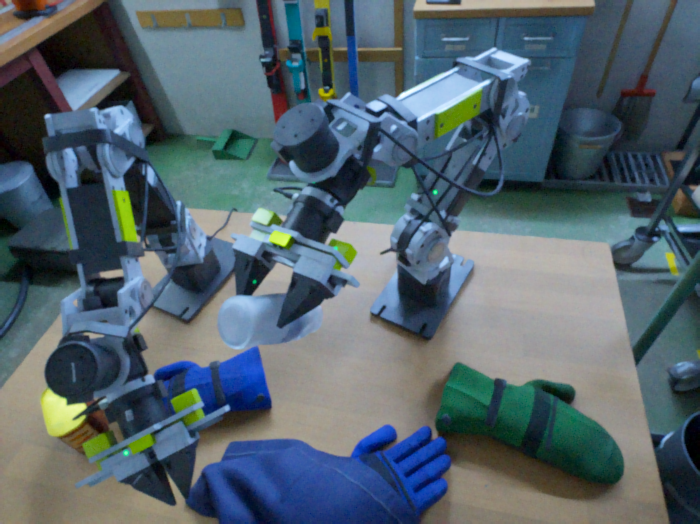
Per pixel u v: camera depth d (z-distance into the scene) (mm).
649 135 2241
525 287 869
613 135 1966
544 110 1866
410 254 735
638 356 908
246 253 549
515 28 1665
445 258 819
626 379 726
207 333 868
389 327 837
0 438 762
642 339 877
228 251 997
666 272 1795
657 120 2179
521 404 655
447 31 1725
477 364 769
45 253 2027
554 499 620
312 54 2249
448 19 1687
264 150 2684
